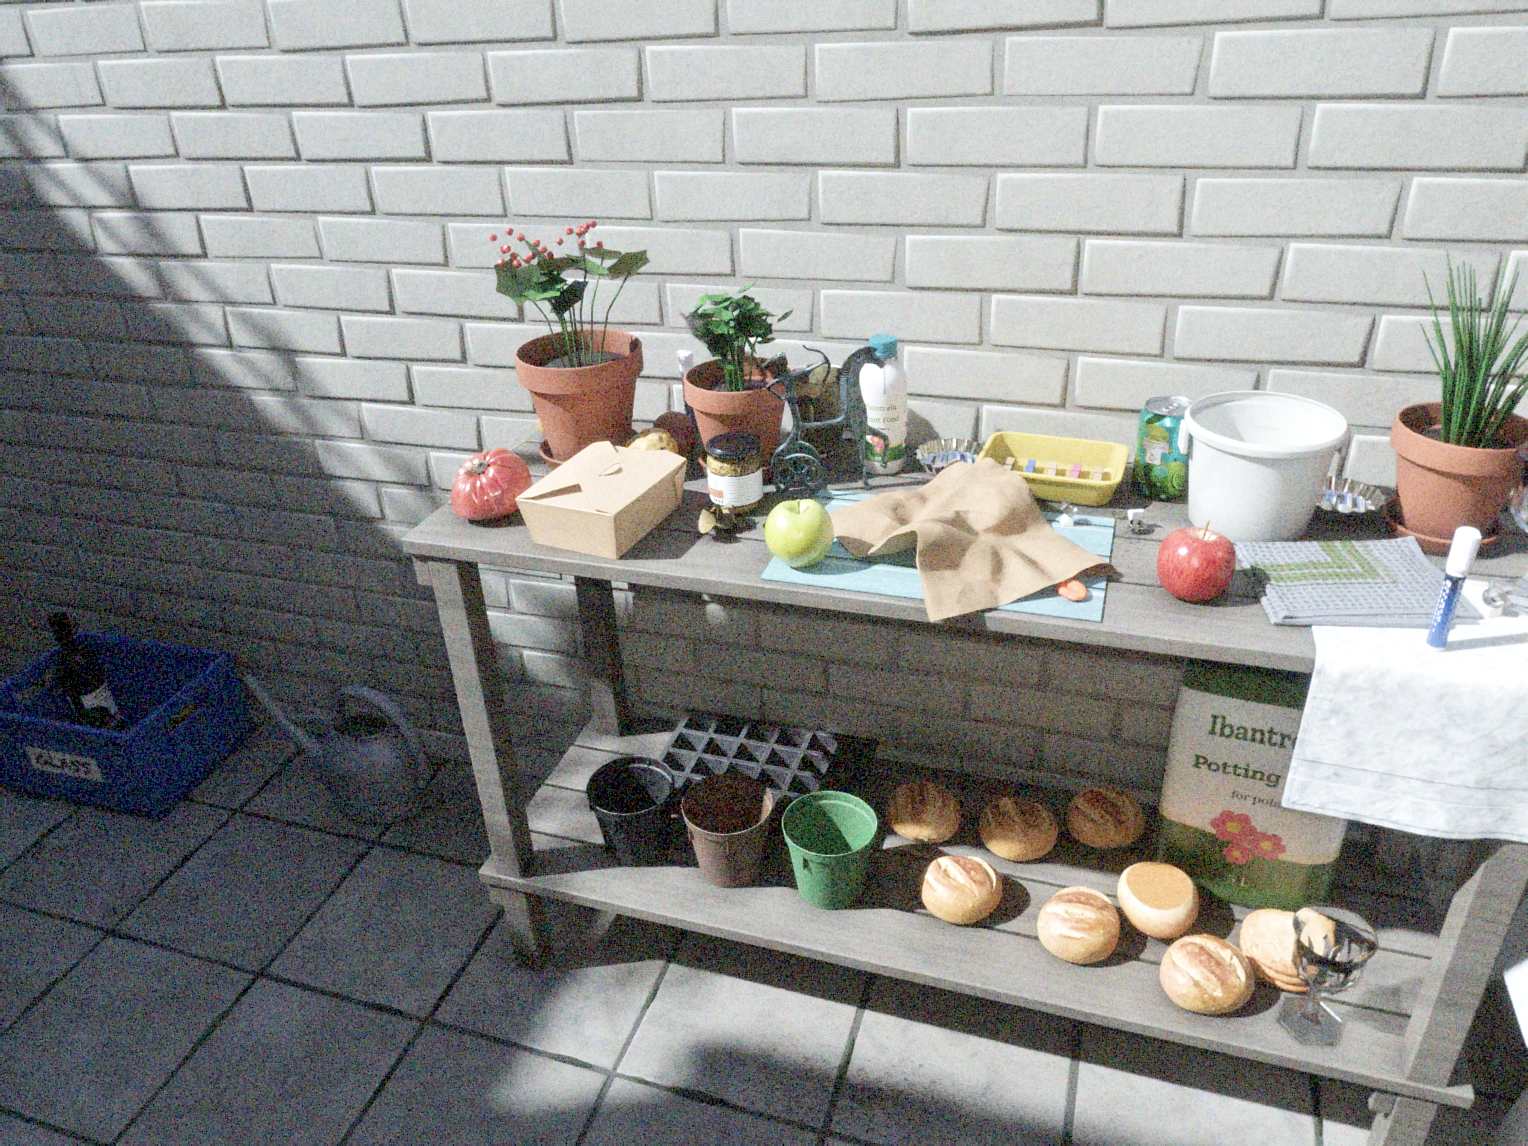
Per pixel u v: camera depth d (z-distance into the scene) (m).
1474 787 1.094
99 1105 1.603
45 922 1.916
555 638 1.981
